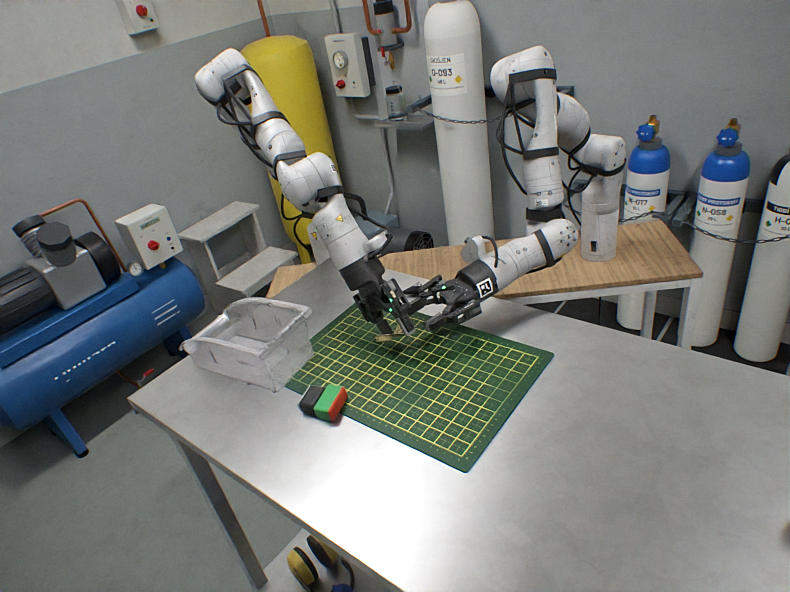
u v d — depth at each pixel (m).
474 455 0.832
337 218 0.979
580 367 0.953
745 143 1.892
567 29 2.059
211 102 1.105
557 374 0.948
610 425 0.840
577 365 0.958
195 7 2.629
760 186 1.931
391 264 1.693
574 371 0.947
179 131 2.714
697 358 0.925
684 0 1.790
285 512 0.830
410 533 0.747
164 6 2.519
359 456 0.872
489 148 2.536
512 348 1.019
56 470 2.252
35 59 2.189
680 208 2.005
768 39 1.709
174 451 2.229
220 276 2.998
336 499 0.812
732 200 1.857
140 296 2.329
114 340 2.243
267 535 1.834
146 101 2.558
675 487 0.738
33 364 2.057
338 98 2.960
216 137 2.875
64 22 2.235
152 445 2.278
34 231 2.137
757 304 1.970
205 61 2.731
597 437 0.826
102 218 2.532
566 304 2.588
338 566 1.485
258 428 0.961
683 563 0.655
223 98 1.092
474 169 2.389
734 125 1.780
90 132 2.407
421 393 0.961
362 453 0.876
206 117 2.806
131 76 2.481
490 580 0.677
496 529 0.731
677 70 1.905
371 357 1.065
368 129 2.941
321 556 1.447
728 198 1.854
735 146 1.806
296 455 0.896
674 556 0.663
